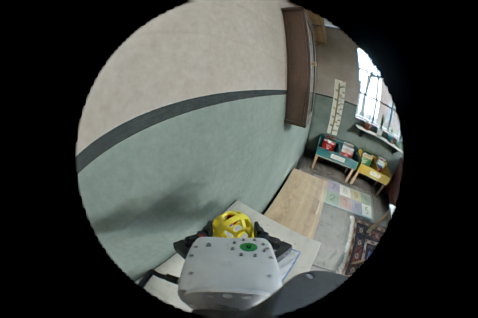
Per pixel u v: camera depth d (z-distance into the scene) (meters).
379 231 0.525
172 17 0.063
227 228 0.177
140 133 0.125
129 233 0.125
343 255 0.596
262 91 0.325
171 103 0.148
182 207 0.229
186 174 0.216
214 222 0.204
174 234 0.226
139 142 0.127
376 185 1.191
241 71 0.230
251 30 0.186
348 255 0.560
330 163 1.886
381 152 0.999
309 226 0.684
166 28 0.073
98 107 0.058
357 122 1.222
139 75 0.090
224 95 0.223
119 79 0.069
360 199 1.108
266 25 0.210
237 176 0.373
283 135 0.628
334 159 1.487
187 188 0.228
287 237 0.280
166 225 0.201
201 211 0.286
